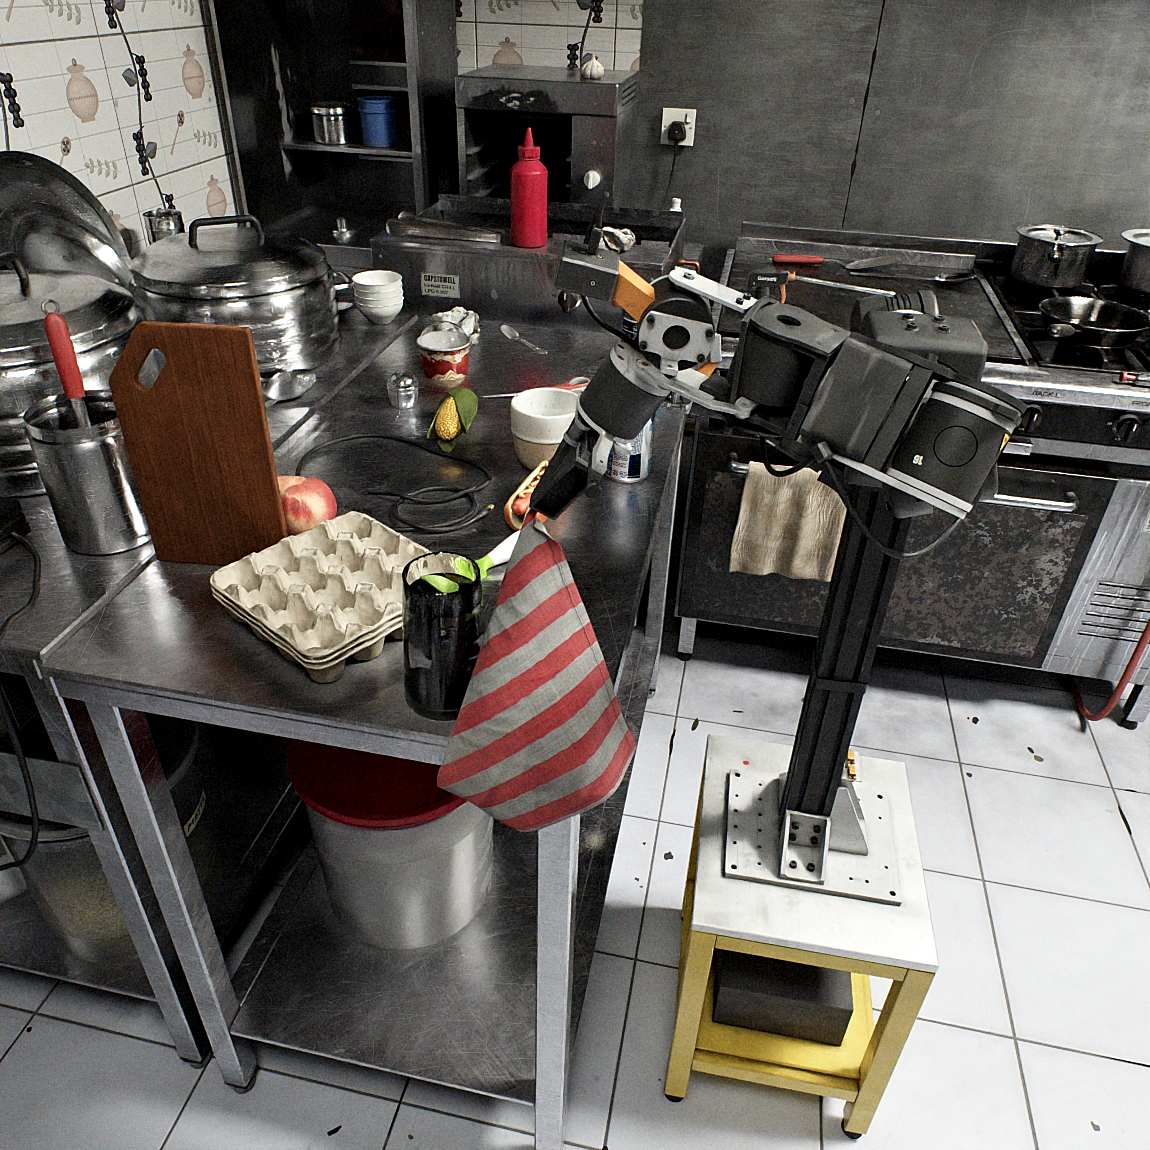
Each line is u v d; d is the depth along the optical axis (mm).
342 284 1668
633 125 2390
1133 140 2274
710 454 1997
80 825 1148
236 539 1075
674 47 2374
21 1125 1409
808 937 1187
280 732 913
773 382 627
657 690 2292
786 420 651
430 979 1415
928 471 589
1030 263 2179
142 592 1050
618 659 972
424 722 884
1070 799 2024
